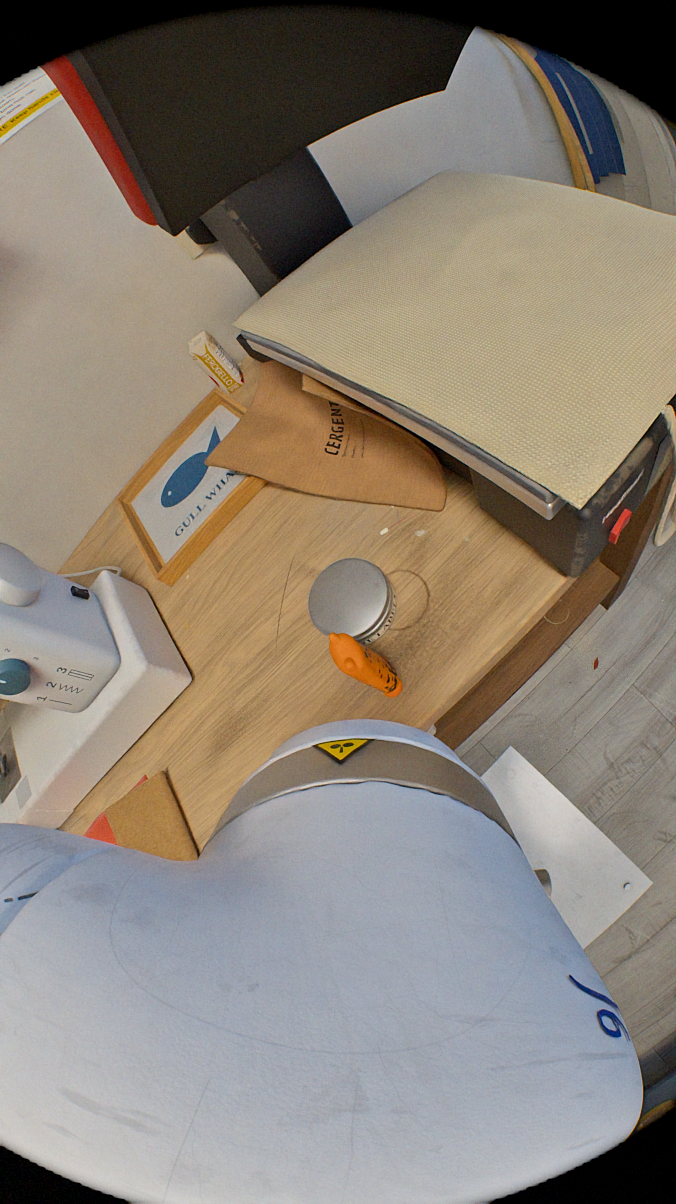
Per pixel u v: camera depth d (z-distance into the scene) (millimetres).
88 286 463
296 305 369
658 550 946
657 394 185
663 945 636
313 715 414
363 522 455
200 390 685
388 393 275
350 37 106
